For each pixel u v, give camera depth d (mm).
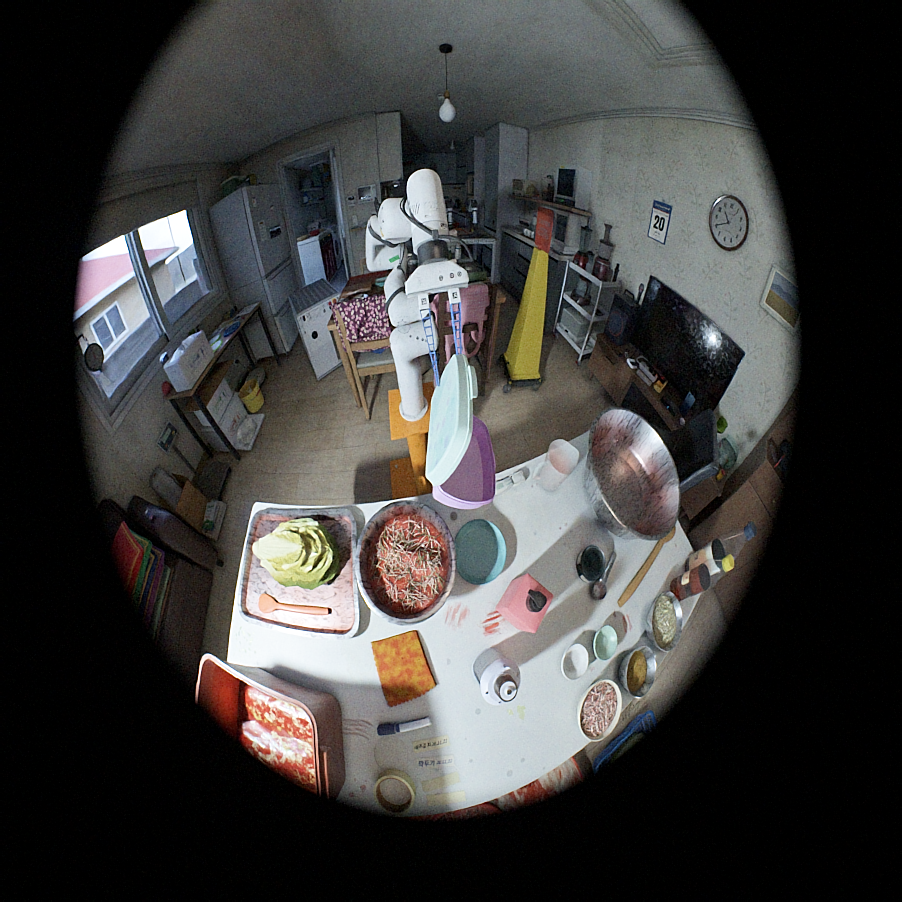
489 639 284
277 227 2024
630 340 1413
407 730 134
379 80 1212
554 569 371
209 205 1234
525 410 1678
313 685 171
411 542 422
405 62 1015
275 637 221
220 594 497
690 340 792
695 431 498
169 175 597
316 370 1975
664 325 1030
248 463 1253
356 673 219
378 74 1116
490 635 290
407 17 574
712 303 627
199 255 1253
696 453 428
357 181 2269
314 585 332
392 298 705
